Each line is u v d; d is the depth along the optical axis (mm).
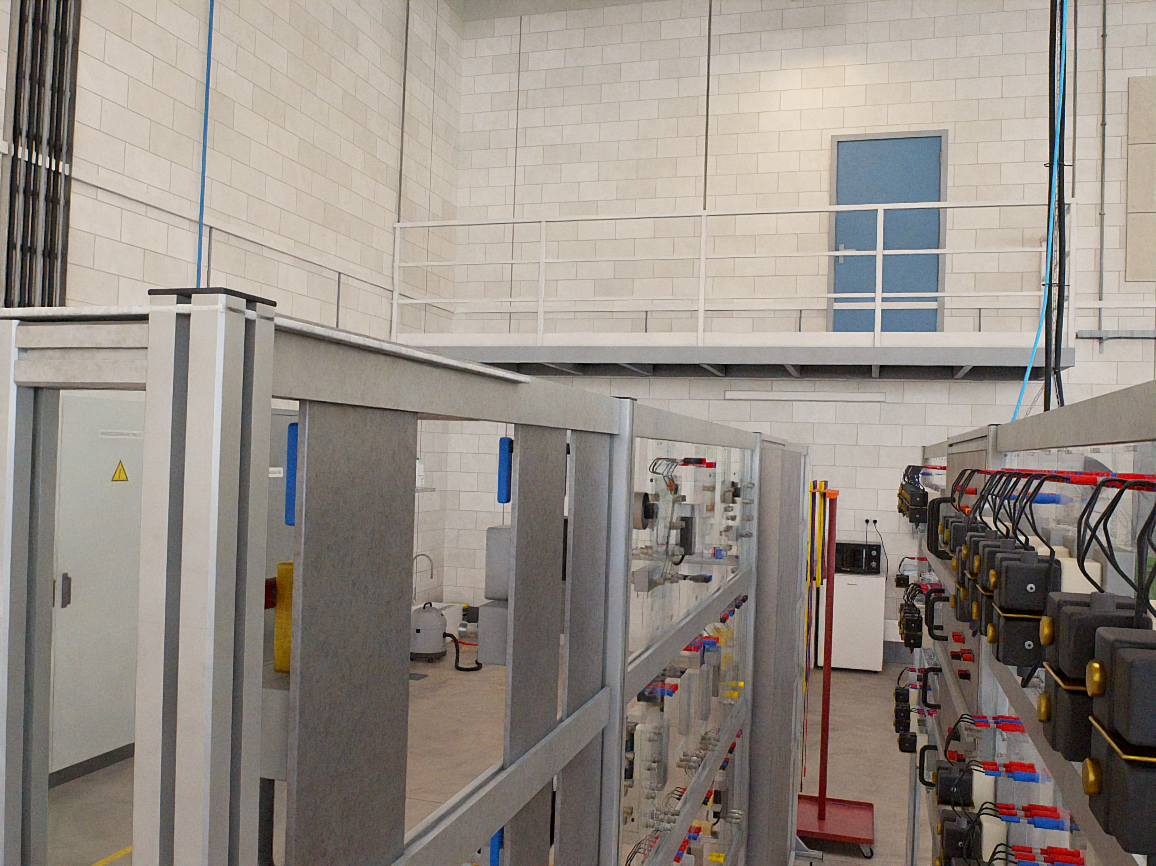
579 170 9850
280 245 7163
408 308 9256
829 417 9093
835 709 7158
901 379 8911
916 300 8851
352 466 551
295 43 7317
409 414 617
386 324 8849
